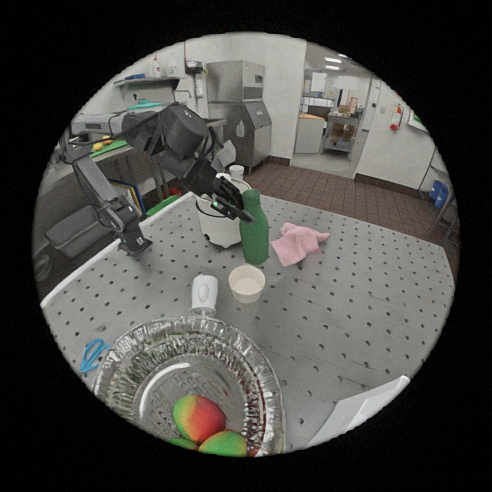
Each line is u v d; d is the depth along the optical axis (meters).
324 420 0.288
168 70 1.807
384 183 2.958
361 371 0.352
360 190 2.877
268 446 0.217
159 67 1.663
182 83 2.170
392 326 0.424
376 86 6.467
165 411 0.295
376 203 2.575
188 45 1.925
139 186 2.204
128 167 1.916
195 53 2.099
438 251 0.636
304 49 2.260
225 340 0.343
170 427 0.274
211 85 2.497
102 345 0.377
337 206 2.456
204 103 2.664
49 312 0.415
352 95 8.935
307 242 0.597
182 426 0.237
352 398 0.267
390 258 0.605
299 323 0.437
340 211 2.362
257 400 0.287
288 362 0.372
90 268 0.543
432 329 0.405
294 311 0.461
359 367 0.358
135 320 0.429
